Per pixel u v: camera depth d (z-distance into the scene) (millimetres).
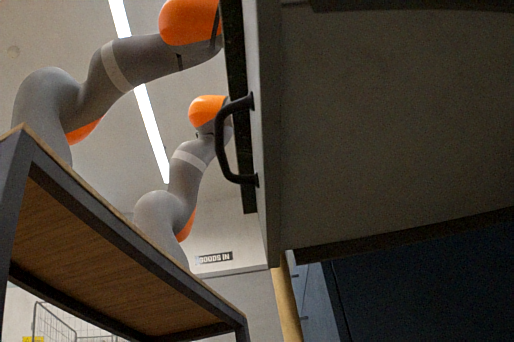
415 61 344
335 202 501
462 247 716
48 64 2572
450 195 540
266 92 326
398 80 359
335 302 664
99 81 897
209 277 3621
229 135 1593
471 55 346
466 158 477
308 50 320
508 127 442
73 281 956
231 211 4071
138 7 2409
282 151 411
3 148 543
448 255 707
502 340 594
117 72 888
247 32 360
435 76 362
